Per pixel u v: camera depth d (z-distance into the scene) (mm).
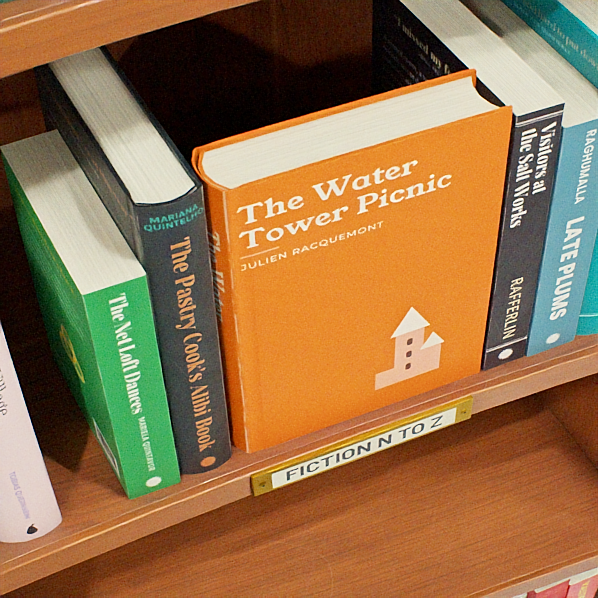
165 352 740
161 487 827
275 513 1187
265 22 969
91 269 684
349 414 858
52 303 792
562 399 1225
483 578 1138
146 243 672
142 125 696
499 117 708
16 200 766
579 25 747
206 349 749
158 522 828
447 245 771
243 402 804
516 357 891
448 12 775
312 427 852
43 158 741
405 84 824
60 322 792
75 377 828
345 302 771
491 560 1150
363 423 860
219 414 801
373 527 1175
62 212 712
